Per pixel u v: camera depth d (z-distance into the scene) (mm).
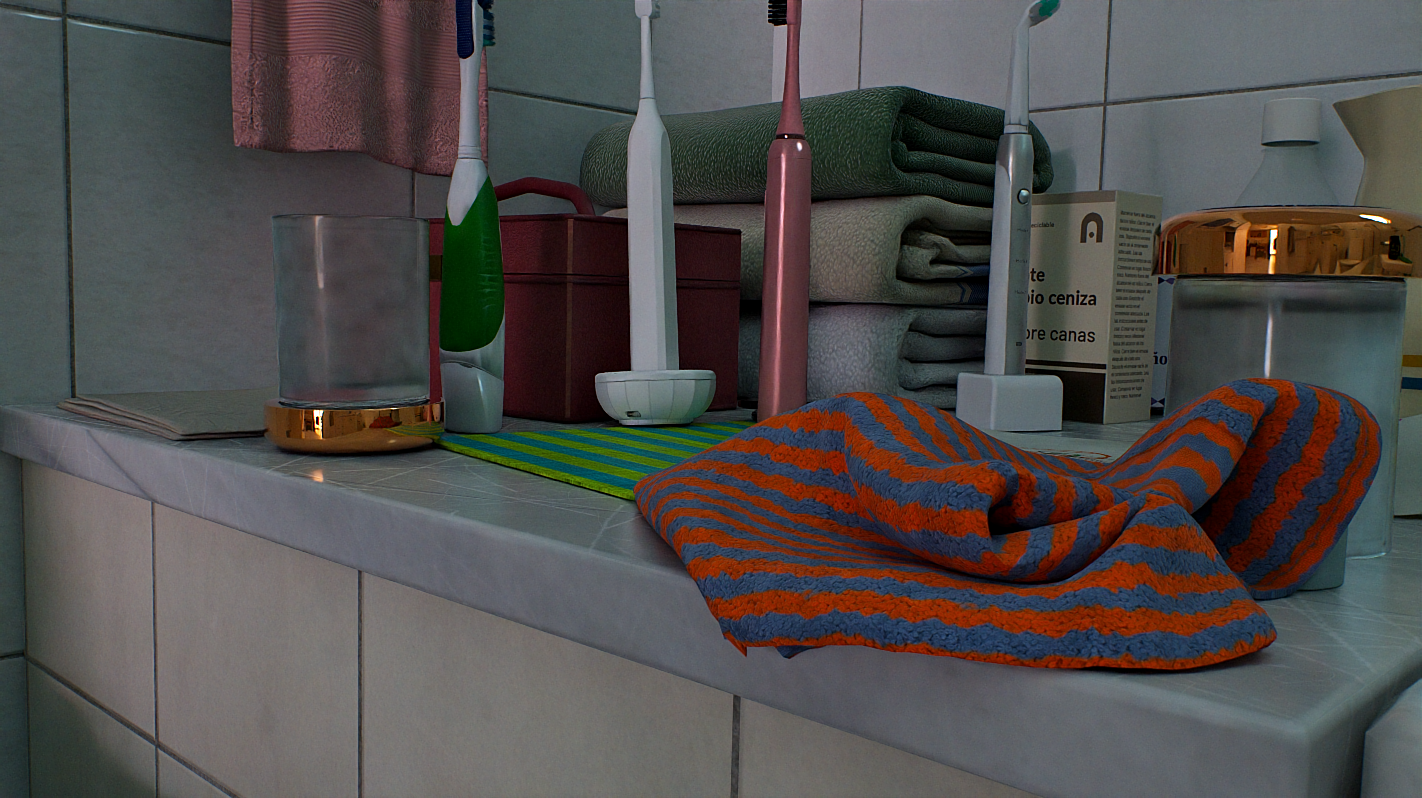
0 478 751
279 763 529
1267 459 323
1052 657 254
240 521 517
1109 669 255
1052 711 256
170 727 610
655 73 1116
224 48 829
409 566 427
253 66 761
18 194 745
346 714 487
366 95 813
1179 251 386
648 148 686
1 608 757
